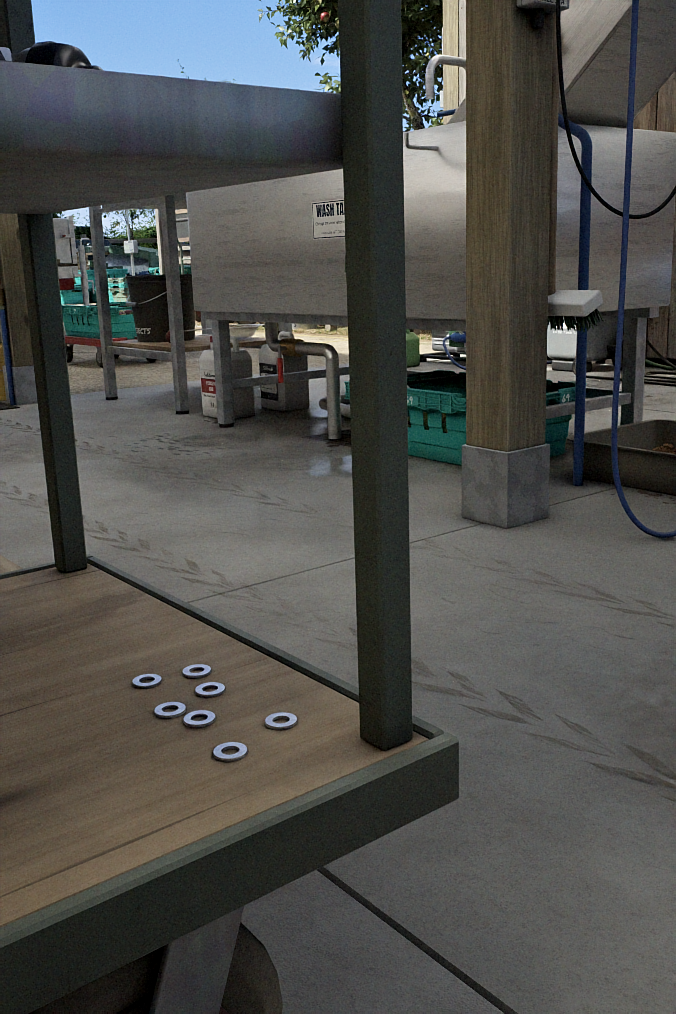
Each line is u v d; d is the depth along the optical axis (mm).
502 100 1834
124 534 2067
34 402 4178
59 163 453
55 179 531
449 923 825
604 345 4581
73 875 459
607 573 1711
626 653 1367
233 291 3096
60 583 889
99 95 420
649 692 1244
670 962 771
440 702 1236
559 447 2721
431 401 2632
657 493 2263
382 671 553
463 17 5250
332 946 802
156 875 457
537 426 2024
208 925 530
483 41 1845
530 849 924
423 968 773
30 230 842
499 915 833
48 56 496
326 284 2717
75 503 911
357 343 518
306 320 2899
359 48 477
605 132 2394
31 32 815
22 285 4067
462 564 1788
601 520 2051
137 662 705
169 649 727
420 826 967
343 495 2346
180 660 706
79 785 539
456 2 5267
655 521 2030
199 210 3171
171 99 441
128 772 552
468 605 1577
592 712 1195
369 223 494
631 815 974
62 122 412
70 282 7745
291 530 2054
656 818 967
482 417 2018
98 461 2863
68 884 453
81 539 921
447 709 1216
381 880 885
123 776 547
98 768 557
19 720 620
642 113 4514
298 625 1514
